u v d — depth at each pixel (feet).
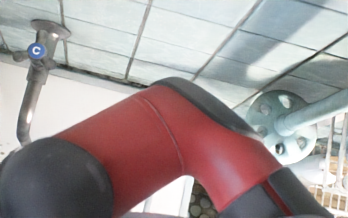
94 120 1.340
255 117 2.453
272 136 2.435
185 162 1.367
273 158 1.362
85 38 2.477
